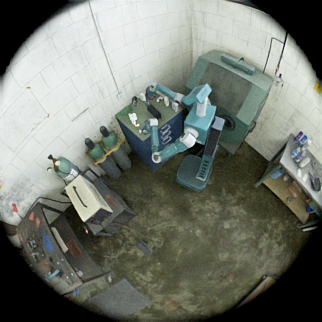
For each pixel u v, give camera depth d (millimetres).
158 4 1182
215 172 2422
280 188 1945
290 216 1807
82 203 1341
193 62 2321
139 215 2217
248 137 2502
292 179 2040
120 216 2106
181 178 2169
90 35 1044
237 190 2226
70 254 1744
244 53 1500
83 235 2090
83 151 1948
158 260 1848
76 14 777
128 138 2231
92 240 2038
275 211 1927
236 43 1474
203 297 1436
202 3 1277
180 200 2272
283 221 1803
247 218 1980
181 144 1225
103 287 1616
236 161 2467
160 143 2019
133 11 1106
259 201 2072
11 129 972
